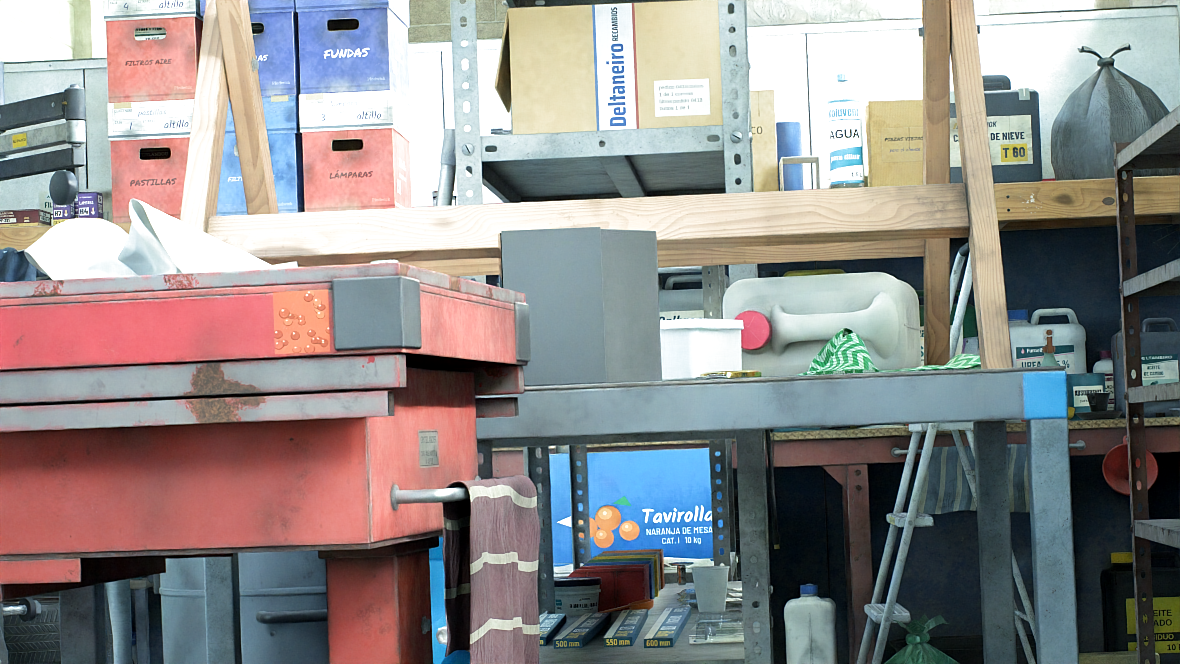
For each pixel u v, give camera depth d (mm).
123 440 2133
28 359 2099
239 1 3100
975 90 3021
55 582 2141
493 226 2982
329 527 2100
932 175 3179
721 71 3468
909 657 2867
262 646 3735
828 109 6820
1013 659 3342
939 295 3263
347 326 2050
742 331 3061
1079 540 7269
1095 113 6871
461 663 3173
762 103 6880
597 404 2691
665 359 2933
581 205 2989
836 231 2939
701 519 5696
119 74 6943
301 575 3741
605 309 2741
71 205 6950
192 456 2122
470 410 2477
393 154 6890
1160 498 7258
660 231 2958
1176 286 5820
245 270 2071
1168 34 7307
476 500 2221
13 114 6067
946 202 2949
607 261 2747
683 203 2979
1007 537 3348
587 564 4694
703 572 4357
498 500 2316
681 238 2951
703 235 2950
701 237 2949
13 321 2103
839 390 2674
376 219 3001
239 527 2113
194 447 2122
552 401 2694
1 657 5716
